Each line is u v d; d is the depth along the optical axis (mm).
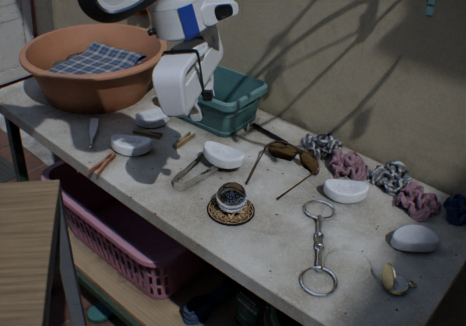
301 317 798
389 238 945
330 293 816
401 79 1063
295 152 1129
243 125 1254
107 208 1710
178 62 730
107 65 1356
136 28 1459
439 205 1022
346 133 1215
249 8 1262
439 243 938
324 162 1155
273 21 1229
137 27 1466
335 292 824
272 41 1255
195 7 712
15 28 3091
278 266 870
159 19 715
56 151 1163
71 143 1158
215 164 1079
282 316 1207
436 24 962
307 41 1187
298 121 1300
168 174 1079
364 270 871
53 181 1030
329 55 1162
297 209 1006
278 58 1264
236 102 1158
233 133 1229
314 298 812
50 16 1892
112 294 1398
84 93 1213
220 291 1380
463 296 1157
